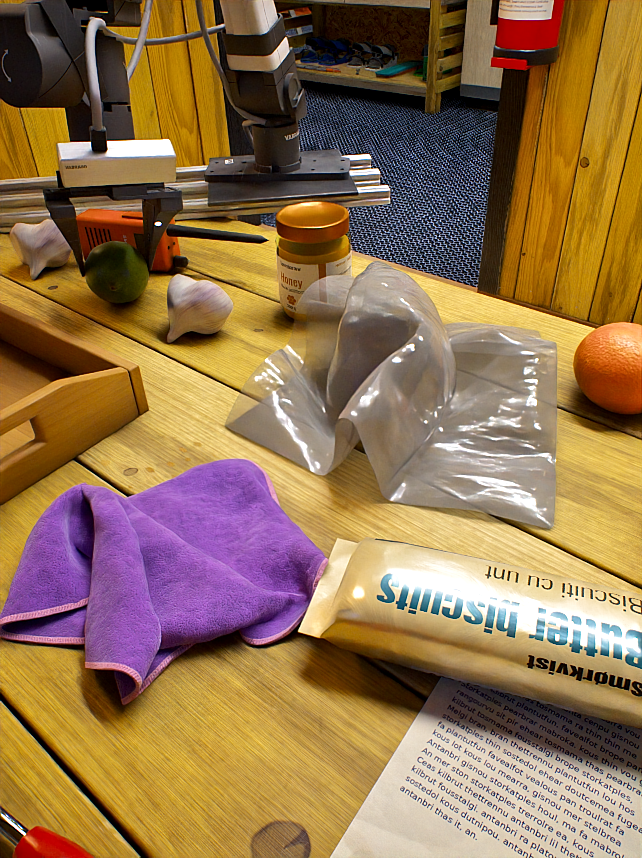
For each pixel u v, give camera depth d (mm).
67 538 424
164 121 2375
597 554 425
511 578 352
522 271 2042
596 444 509
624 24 1565
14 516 469
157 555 406
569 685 320
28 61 511
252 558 418
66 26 523
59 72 525
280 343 641
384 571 358
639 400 508
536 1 1514
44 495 485
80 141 595
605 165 1742
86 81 551
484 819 305
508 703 348
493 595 342
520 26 1551
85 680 368
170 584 394
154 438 533
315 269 627
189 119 2423
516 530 443
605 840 297
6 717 352
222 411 558
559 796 312
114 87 584
